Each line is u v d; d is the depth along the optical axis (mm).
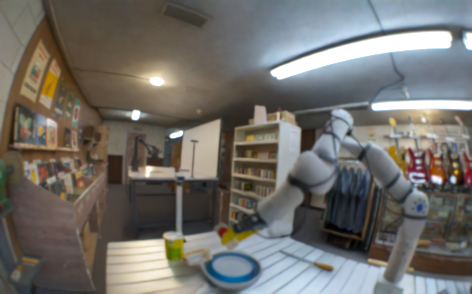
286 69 1419
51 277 530
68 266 661
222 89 2254
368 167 415
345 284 390
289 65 1384
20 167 368
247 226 430
